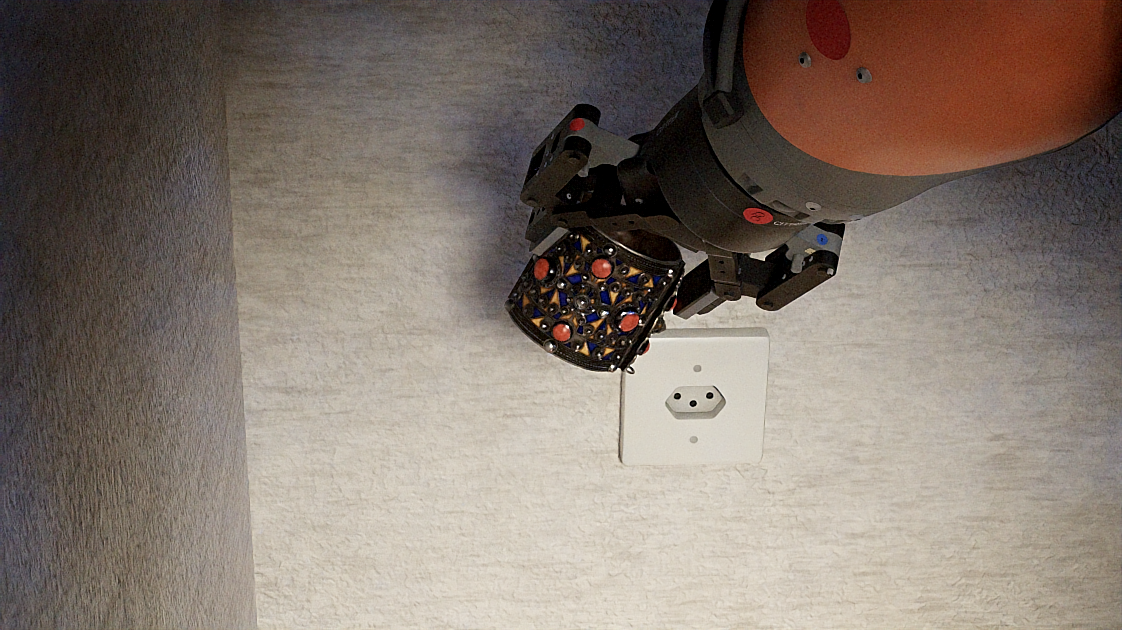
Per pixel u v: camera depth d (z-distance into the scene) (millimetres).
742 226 732
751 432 1053
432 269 1011
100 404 594
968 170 627
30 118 497
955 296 1040
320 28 951
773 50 629
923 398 1065
